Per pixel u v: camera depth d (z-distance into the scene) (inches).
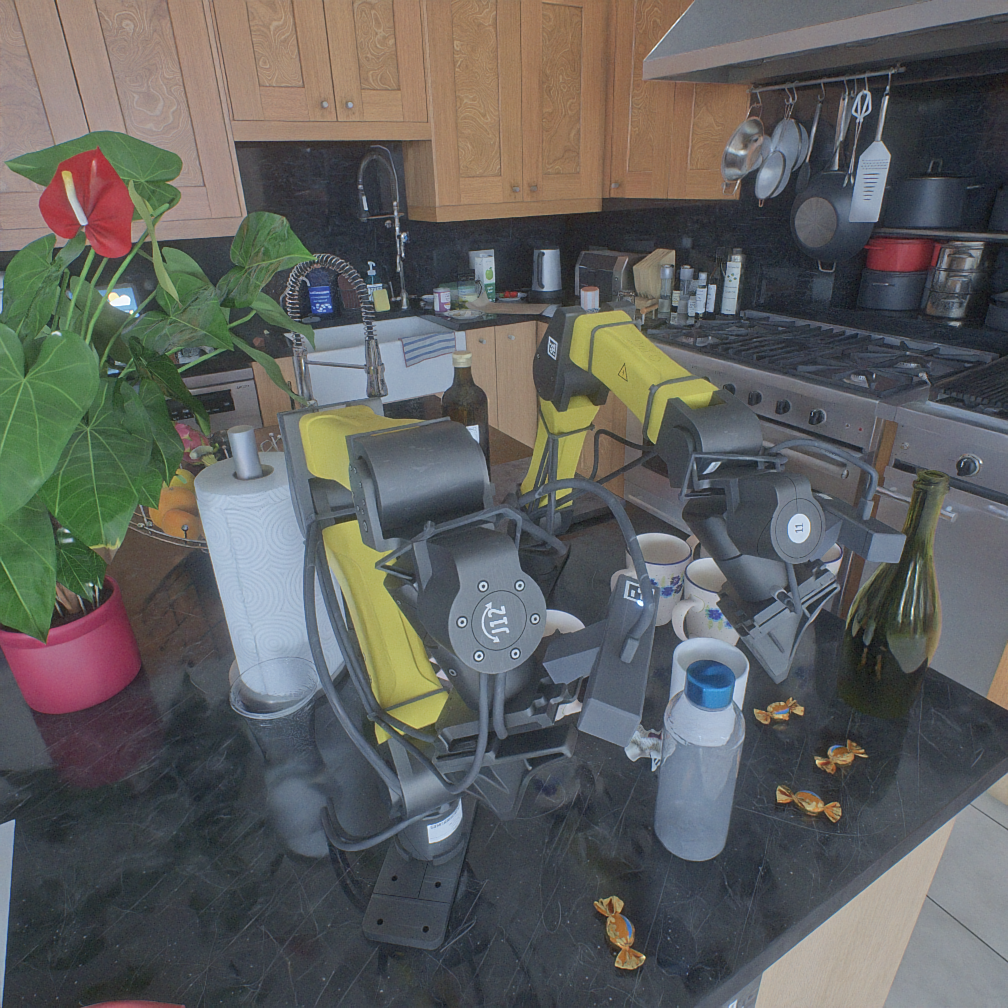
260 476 29.89
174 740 30.68
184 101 94.74
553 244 147.30
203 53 93.62
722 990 21.10
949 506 67.80
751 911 22.90
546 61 119.08
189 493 45.48
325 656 32.85
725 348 89.75
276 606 30.18
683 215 118.27
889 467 71.81
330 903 23.57
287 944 22.35
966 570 68.02
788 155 98.69
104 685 32.79
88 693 32.36
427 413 71.88
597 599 39.81
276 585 29.76
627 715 14.24
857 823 25.83
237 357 98.52
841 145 91.76
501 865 24.68
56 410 21.63
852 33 66.84
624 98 123.27
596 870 24.40
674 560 37.55
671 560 37.70
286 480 28.95
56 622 32.19
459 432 16.43
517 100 118.68
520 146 122.06
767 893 23.45
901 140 93.82
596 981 21.06
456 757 17.37
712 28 81.68
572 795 27.36
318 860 25.07
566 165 128.43
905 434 69.99
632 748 29.01
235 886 24.24
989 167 89.79
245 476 29.46
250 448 29.08
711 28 81.82
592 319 28.66
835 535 24.60
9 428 21.27
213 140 97.92
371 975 21.41
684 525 99.54
